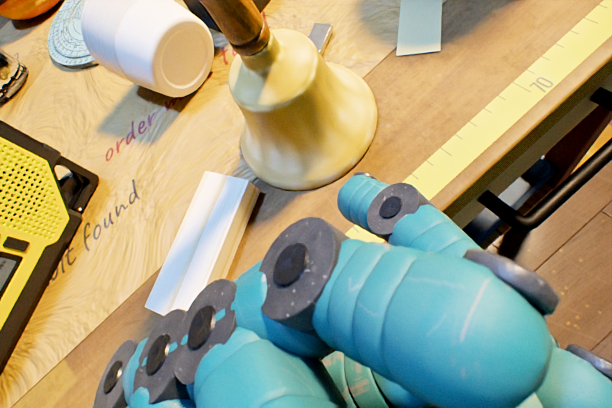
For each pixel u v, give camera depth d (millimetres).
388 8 226
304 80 154
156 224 223
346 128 184
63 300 225
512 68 184
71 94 308
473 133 178
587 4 184
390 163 187
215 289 63
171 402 60
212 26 272
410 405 72
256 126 175
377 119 199
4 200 200
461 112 184
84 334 210
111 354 199
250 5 130
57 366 208
